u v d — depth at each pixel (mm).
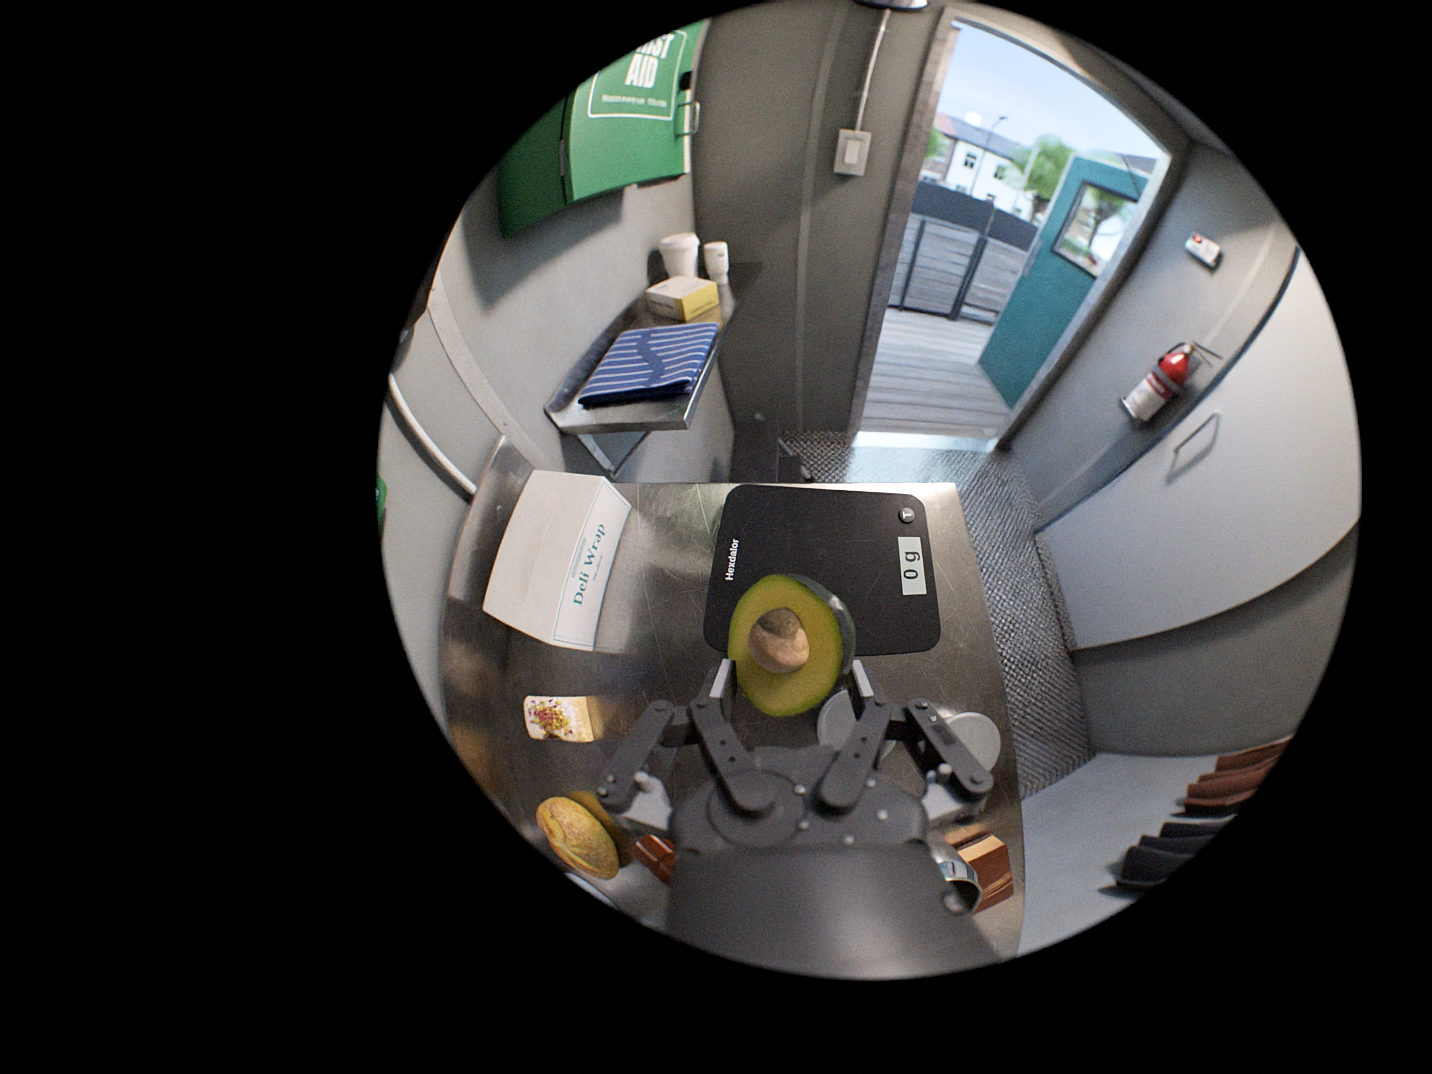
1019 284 1620
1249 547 399
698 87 218
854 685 136
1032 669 1048
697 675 202
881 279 829
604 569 218
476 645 96
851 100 349
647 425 317
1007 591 1243
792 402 1255
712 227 596
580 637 169
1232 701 313
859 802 61
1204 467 571
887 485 351
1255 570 367
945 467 1583
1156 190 408
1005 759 198
